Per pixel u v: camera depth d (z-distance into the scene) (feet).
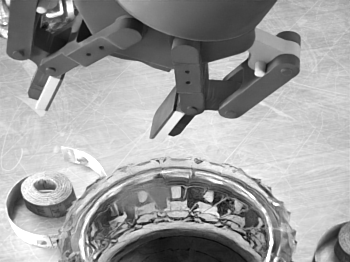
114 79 2.054
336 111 1.941
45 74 1.295
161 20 1.031
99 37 1.171
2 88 2.049
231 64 2.077
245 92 1.278
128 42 1.162
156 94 2.008
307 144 1.868
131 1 1.031
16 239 1.706
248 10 1.020
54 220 1.740
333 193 1.760
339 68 2.051
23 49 1.242
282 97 1.983
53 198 1.704
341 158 1.832
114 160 1.857
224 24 1.035
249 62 1.246
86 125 1.941
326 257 1.641
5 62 2.122
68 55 1.219
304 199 1.752
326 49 2.106
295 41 1.233
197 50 1.162
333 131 1.894
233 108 1.321
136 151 1.874
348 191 1.762
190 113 1.348
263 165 1.828
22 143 1.908
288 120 1.926
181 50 1.165
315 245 1.664
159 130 1.412
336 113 1.936
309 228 1.696
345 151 1.847
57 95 2.021
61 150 1.886
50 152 1.883
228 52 1.198
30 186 1.730
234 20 1.033
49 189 1.774
